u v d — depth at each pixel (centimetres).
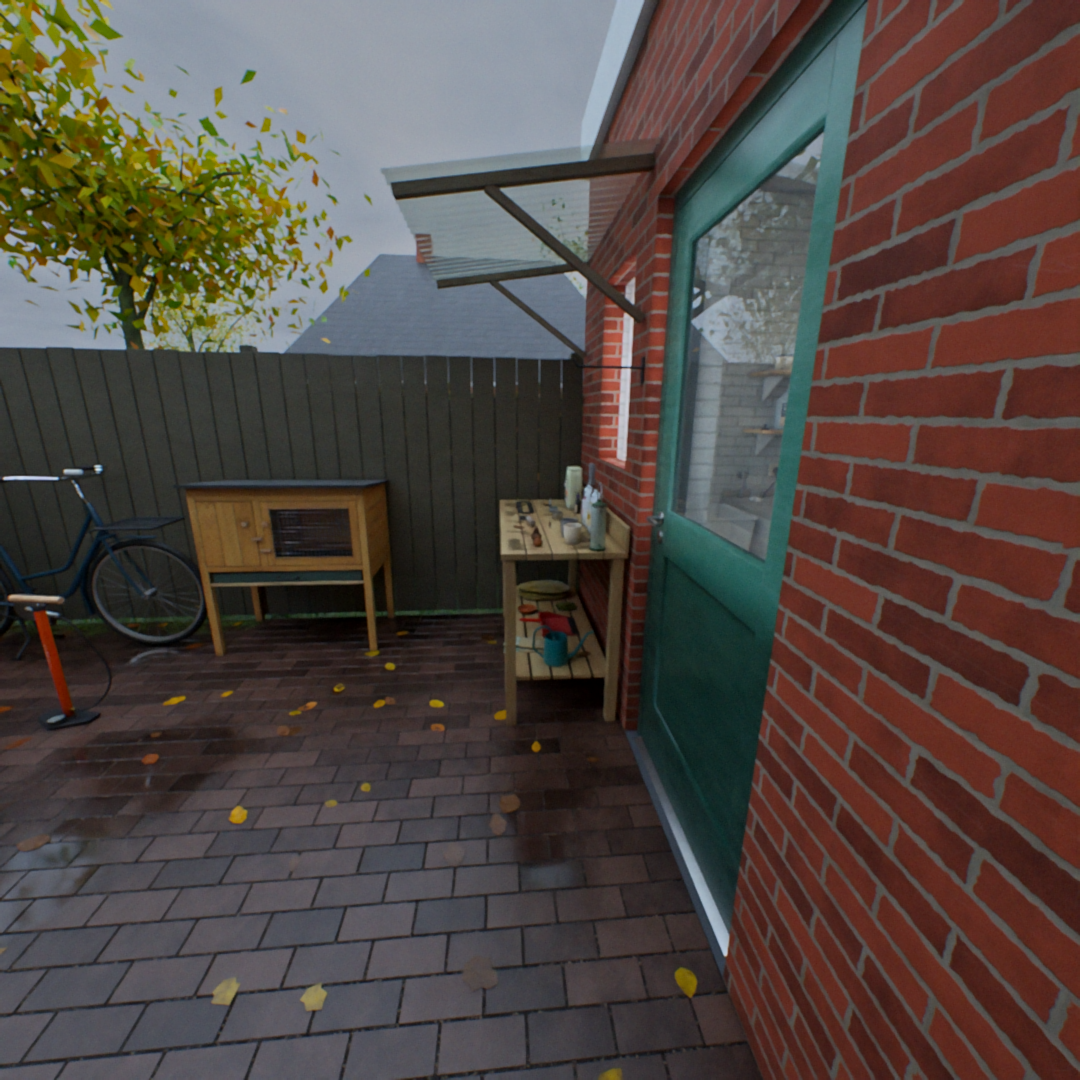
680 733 176.4
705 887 152.1
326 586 345.4
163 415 306.5
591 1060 112.0
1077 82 47.7
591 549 213.5
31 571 324.0
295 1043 114.3
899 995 70.8
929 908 65.6
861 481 76.8
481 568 352.6
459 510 339.9
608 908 146.3
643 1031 117.2
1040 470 51.4
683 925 141.7
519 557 208.1
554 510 295.0
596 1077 109.0
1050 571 50.6
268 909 144.9
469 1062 111.3
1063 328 49.1
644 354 189.3
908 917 69.0
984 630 57.6
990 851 57.3
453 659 293.0
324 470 324.3
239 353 301.1
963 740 60.4
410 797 187.8
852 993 80.4
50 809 180.1
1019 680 53.8
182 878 154.2
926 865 66.0
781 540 109.3
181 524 324.9
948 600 62.2
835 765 83.8
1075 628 48.5
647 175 182.5
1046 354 50.7
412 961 131.6
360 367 309.7
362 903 147.0
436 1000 123.0
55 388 297.3
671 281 175.4
